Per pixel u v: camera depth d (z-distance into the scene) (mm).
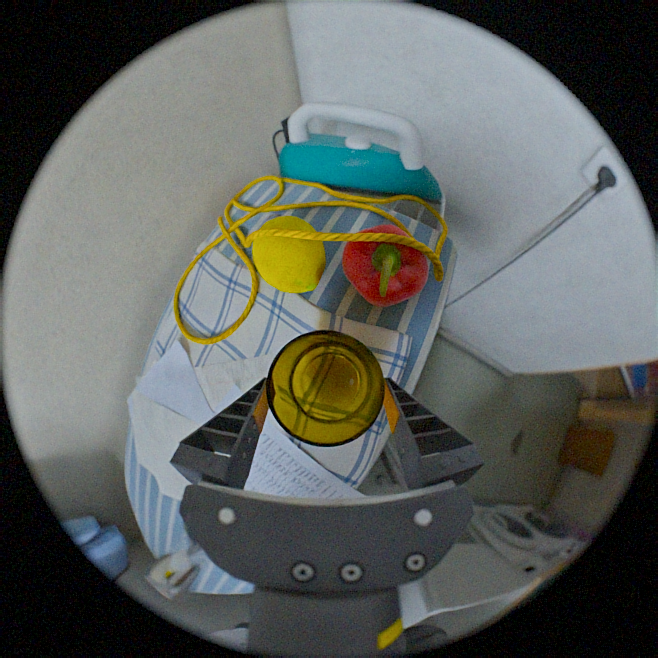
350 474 175
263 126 223
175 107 80
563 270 247
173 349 208
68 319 91
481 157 202
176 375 207
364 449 181
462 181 279
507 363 856
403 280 155
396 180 237
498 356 861
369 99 195
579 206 105
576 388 852
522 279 383
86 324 123
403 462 82
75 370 109
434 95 136
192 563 91
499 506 689
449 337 1019
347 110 153
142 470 174
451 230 424
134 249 167
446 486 56
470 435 921
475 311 675
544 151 97
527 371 766
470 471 59
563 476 619
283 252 159
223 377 204
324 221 244
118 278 159
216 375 205
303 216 248
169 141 115
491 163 199
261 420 104
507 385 964
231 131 184
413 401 106
